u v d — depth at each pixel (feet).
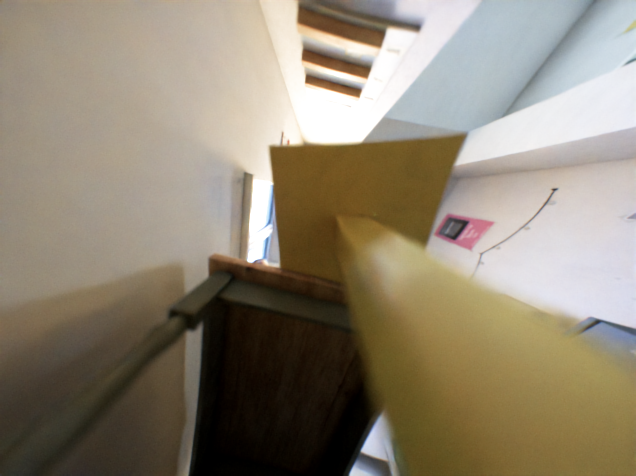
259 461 2.763
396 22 1.506
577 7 4.723
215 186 1.474
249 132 1.846
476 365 0.229
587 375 0.239
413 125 4.568
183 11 1.004
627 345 2.349
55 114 0.665
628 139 2.789
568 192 3.699
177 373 1.736
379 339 0.359
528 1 4.677
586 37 4.484
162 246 1.115
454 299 0.345
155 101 0.910
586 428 0.195
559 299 3.441
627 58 3.844
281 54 2.109
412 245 0.647
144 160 0.904
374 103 2.487
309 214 1.395
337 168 1.240
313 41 1.781
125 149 0.829
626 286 3.028
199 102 1.150
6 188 0.623
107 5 0.754
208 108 1.229
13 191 0.632
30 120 0.632
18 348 0.755
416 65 1.822
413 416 0.251
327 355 1.862
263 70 1.895
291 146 1.209
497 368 0.230
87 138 0.727
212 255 1.526
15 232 0.654
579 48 4.494
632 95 2.636
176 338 0.994
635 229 3.094
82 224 0.765
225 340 1.895
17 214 0.647
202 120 1.196
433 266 0.479
